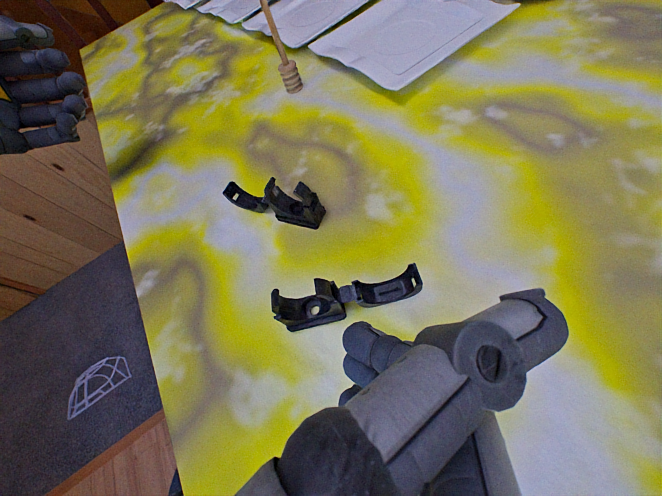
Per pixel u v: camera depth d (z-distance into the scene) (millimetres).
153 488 834
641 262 139
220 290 193
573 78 210
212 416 153
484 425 59
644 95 187
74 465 926
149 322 195
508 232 163
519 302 64
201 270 206
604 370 122
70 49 1392
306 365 154
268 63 346
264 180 239
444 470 53
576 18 244
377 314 158
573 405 119
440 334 58
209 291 195
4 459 998
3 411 1100
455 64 254
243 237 212
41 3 812
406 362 54
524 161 185
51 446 978
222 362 167
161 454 876
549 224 160
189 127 315
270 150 258
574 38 232
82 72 1161
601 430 113
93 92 446
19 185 1057
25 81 232
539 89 213
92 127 1060
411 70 245
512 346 54
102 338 1158
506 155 191
